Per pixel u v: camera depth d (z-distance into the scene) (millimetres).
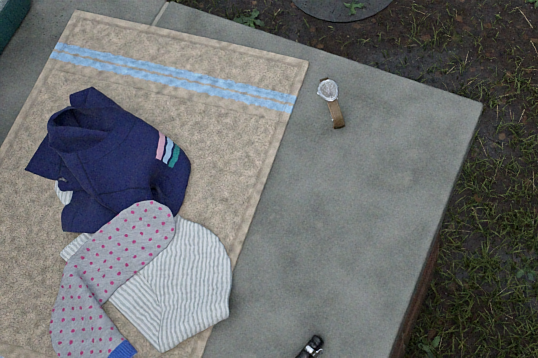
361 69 915
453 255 1623
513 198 1663
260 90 899
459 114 886
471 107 889
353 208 835
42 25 950
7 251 814
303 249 815
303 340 773
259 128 877
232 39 937
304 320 782
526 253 1623
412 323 1432
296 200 841
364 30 1883
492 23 1887
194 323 756
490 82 1798
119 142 836
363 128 879
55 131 838
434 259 1448
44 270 804
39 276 802
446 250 1628
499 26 1882
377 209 835
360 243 818
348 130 878
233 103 892
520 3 1912
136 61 920
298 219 831
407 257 810
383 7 1907
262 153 862
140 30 940
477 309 1571
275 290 796
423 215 831
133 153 832
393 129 878
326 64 919
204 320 758
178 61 919
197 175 851
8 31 929
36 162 859
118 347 756
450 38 1869
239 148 866
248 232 825
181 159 845
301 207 837
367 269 805
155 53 924
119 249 799
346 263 808
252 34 940
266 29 1888
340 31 1883
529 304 1574
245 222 826
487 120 1758
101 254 800
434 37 1862
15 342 772
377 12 1900
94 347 764
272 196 843
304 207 837
